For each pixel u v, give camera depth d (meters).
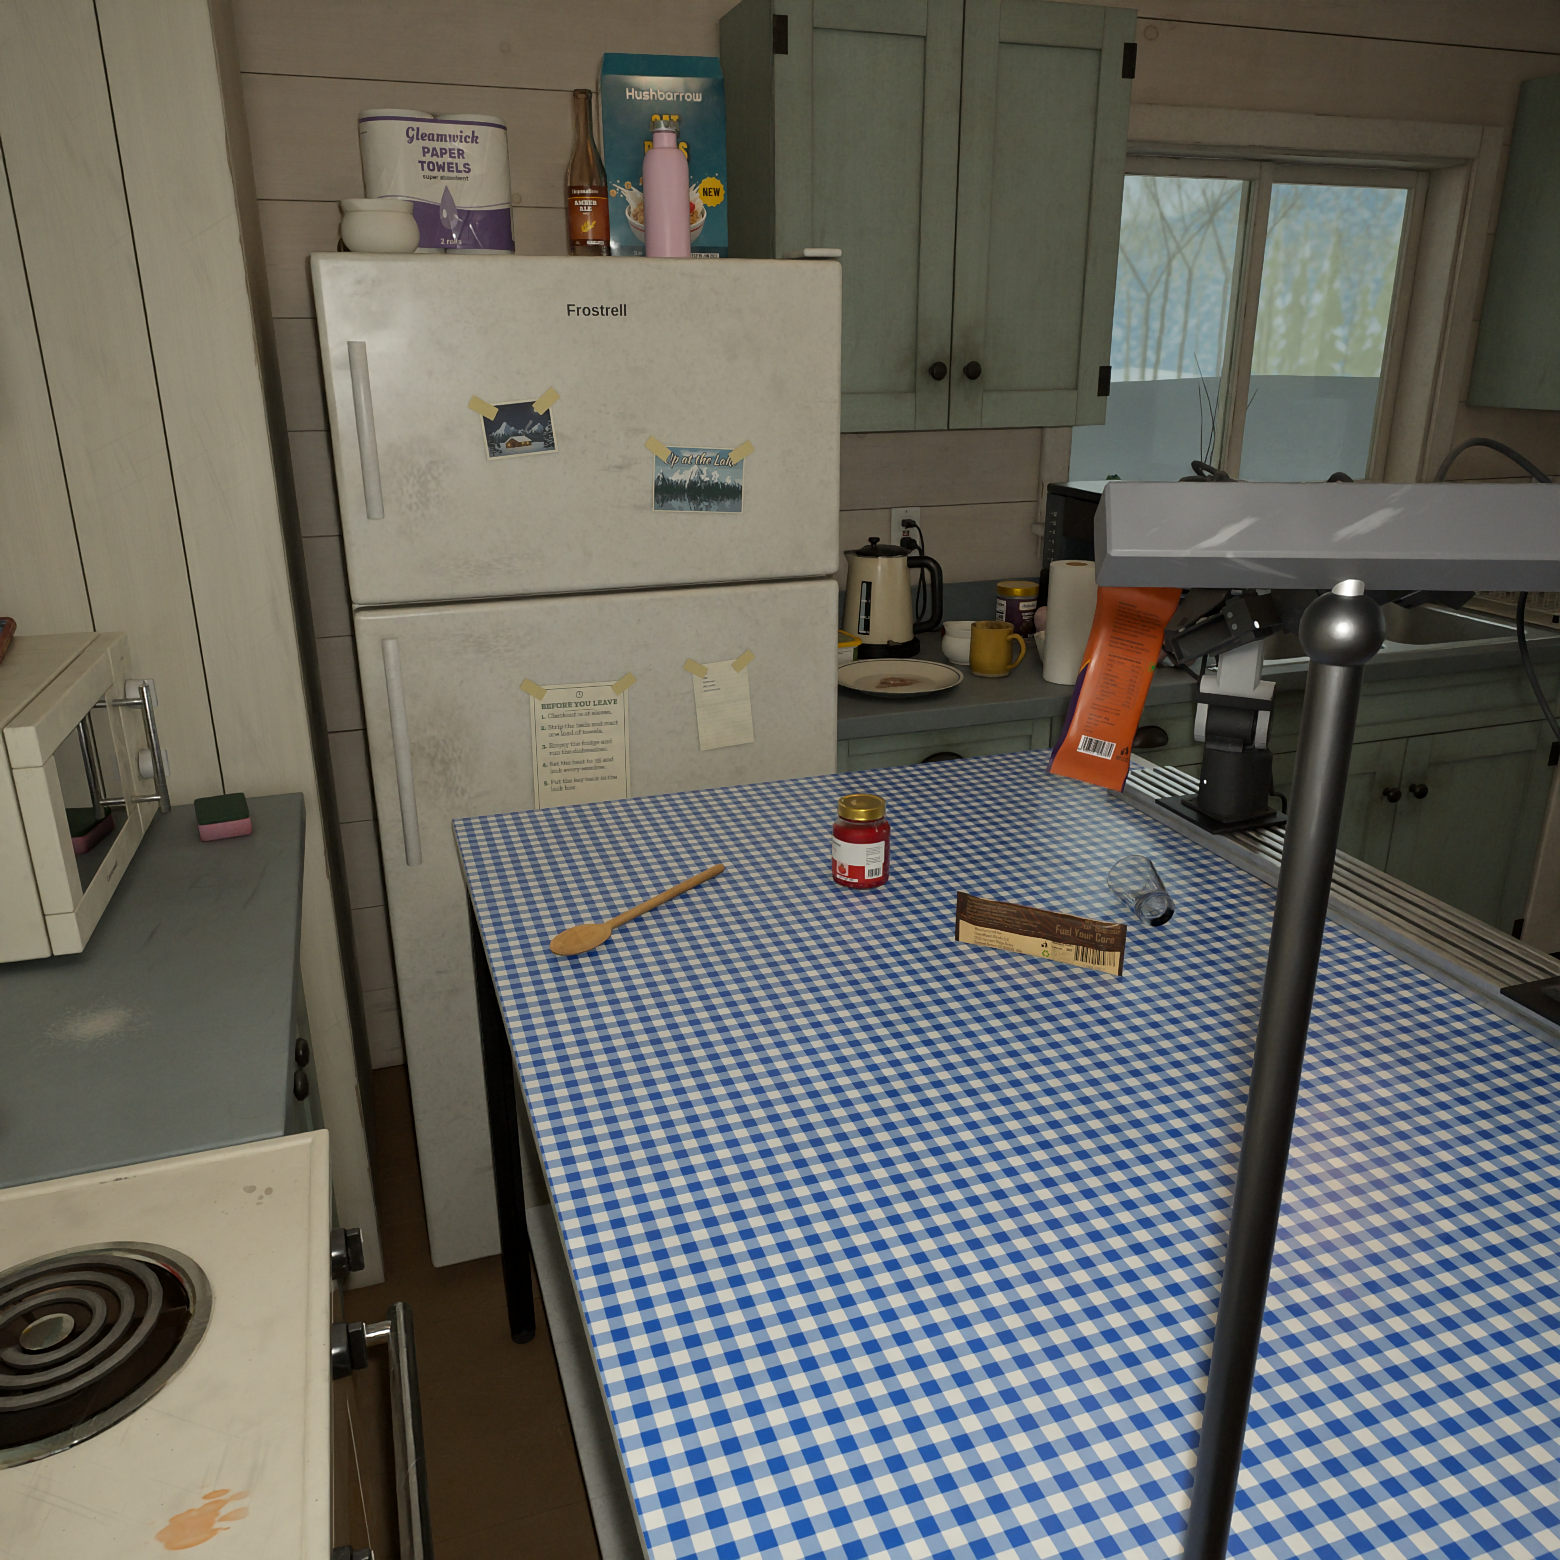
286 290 2.266
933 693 2.352
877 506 2.772
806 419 1.879
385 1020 2.775
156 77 1.526
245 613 1.752
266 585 1.749
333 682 2.510
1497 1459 0.750
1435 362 3.140
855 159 2.215
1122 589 1.158
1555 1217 0.956
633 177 1.918
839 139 2.195
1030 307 2.410
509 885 1.551
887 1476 0.741
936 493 2.808
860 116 2.194
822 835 1.703
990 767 1.972
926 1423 0.777
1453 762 2.777
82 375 1.599
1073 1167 1.017
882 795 1.853
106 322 1.589
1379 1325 0.852
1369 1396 0.795
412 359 1.675
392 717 1.760
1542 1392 0.798
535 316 1.709
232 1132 1.051
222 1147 1.038
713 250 1.977
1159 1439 0.765
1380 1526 0.708
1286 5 2.715
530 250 2.377
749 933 1.422
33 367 1.579
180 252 1.592
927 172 2.256
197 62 1.535
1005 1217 0.959
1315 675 0.433
